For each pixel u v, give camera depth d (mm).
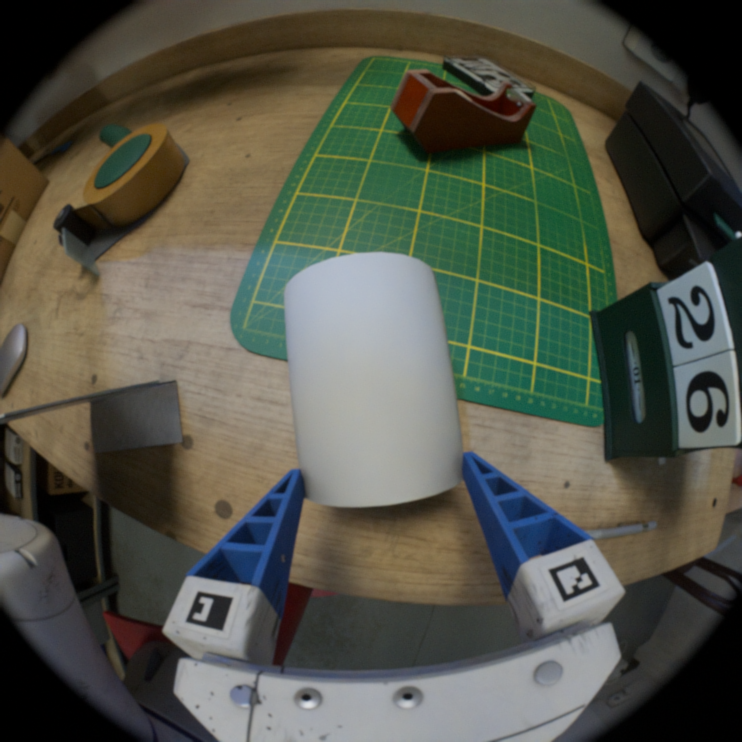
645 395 149
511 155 239
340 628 930
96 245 231
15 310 228
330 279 128
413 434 118
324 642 915
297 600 474
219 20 220
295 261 217
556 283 212
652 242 225
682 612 631
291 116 257
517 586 66
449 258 216
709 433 94
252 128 255
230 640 50
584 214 226
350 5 221
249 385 203
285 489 123
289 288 144
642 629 795
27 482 537
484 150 240
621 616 848
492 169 234
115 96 312
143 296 219
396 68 276
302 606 483
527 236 220
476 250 217
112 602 907
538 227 222
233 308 211
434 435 122
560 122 258
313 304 130
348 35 275
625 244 223
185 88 296
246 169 241
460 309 208
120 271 225
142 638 201
